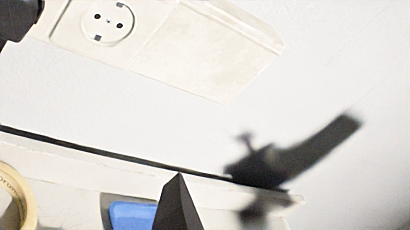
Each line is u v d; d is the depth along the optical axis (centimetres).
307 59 44.4
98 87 39.0
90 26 28.5
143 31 29.9
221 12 32.2
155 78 35.8
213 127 49.3
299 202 65.4
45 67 35.2
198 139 50.4
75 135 43.5
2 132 36.2
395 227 116.6
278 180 65.4
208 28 33.1
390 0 40.5
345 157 66.2
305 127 55.2
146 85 40.7
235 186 56.3
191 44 33.9
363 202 87.1
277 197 61.6
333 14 40.0
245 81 39.4
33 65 34.6
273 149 57.3
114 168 43.6
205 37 33.7
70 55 35.0
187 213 12.6
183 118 46.4
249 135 52.8
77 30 28.1
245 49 36.1
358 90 51.9
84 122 42.3
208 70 36.9
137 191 48.6
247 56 36.8
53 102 38.8
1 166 36.6
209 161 55.0
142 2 27.9
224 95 40.2
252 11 37.0
